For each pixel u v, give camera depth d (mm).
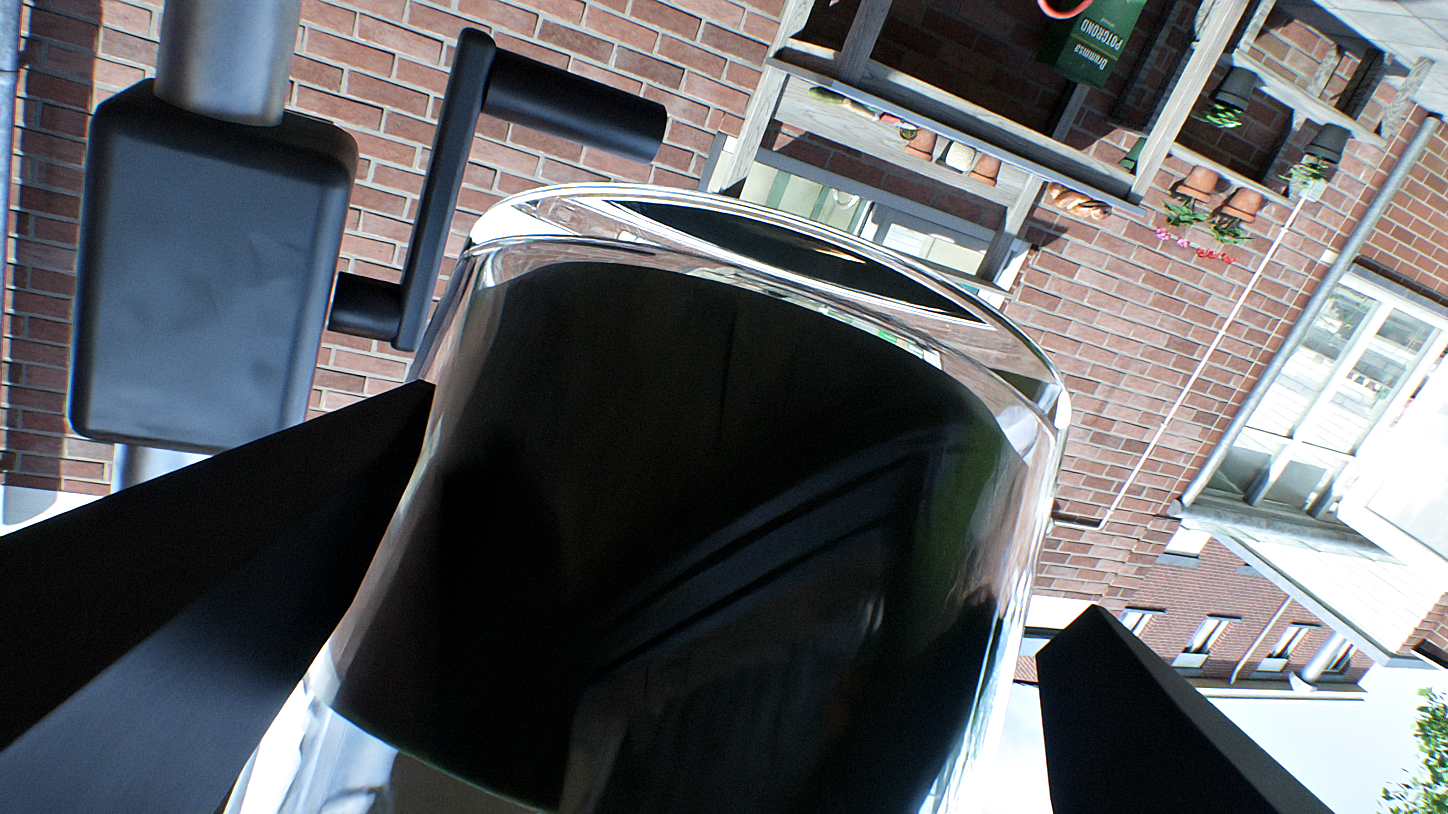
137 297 264
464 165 298
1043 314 3402
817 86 2405
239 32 250
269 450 54
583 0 2329
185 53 250
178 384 280
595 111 301
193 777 51
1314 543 4897
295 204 266
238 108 261
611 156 2559
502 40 2312
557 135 306
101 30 2016
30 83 2018
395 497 73
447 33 2261
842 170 2822
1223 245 3538
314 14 2143
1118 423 3858
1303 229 3641
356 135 2311
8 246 2166
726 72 2547
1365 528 4709
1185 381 3867
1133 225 3327
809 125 2674
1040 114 2957
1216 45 2450
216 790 56
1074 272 3346
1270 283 3738
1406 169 3577
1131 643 80
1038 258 3257
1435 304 4149
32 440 2415
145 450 301
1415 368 4570
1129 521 4236
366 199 2398
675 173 2647
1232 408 4065
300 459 55
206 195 256
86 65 2039
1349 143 3485
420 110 2331
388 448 61
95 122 241
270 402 293
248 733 58
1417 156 3557
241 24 250
